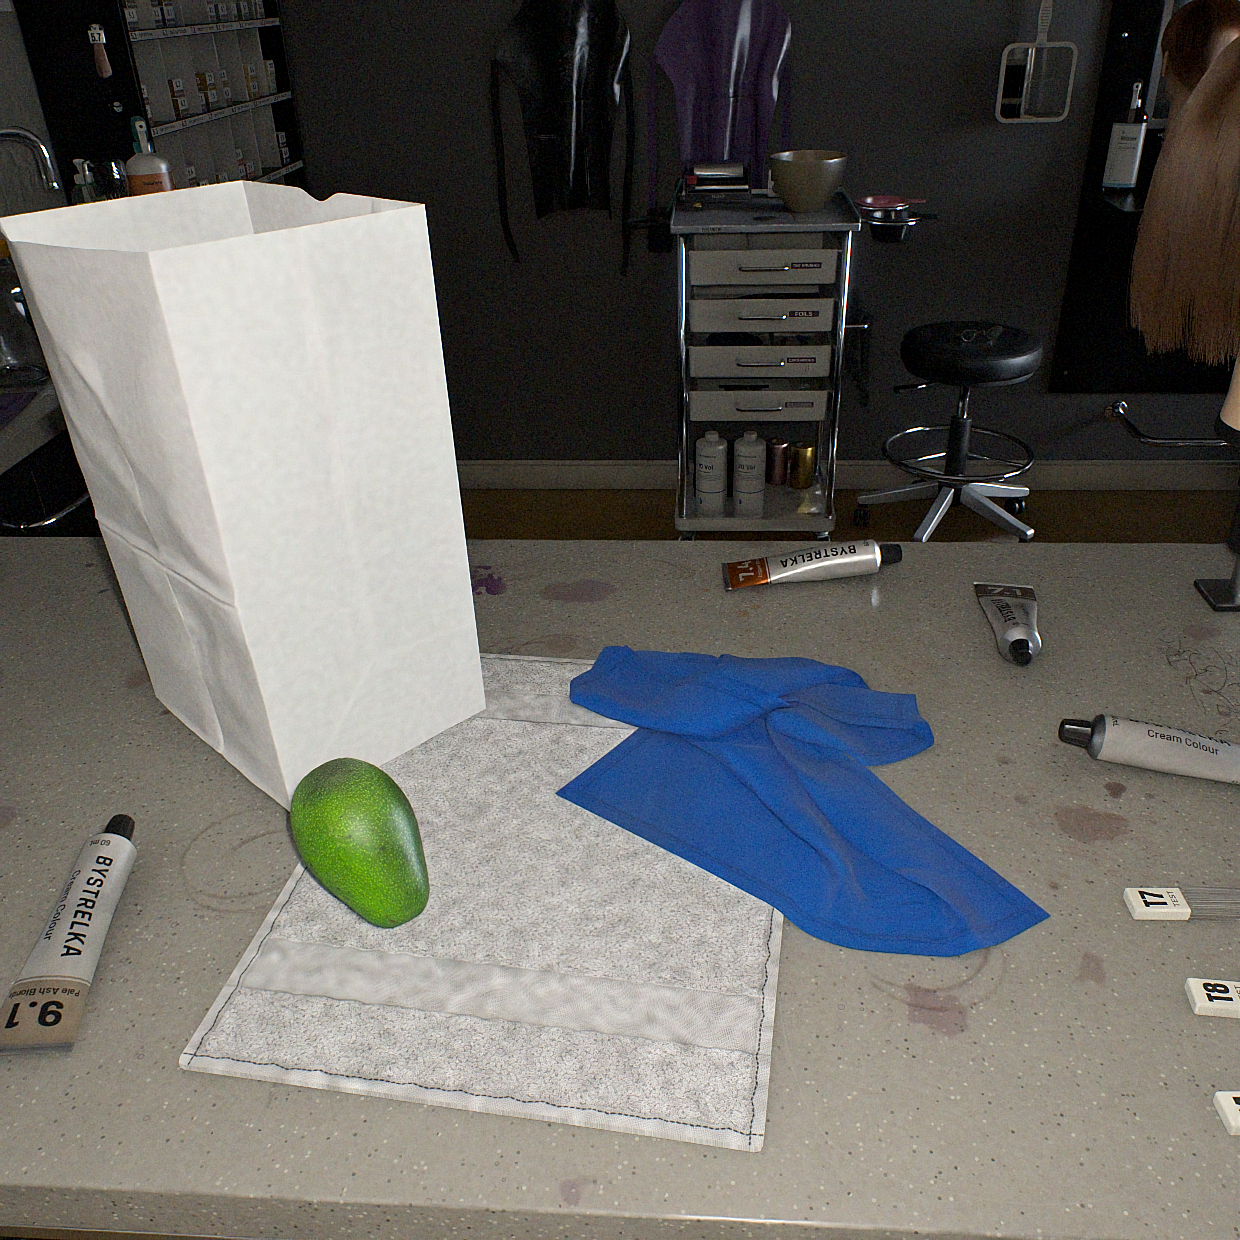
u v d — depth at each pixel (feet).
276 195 2.365
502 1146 1.632
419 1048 1.770
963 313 10.039
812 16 8.942
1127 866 2.101
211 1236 1.645
